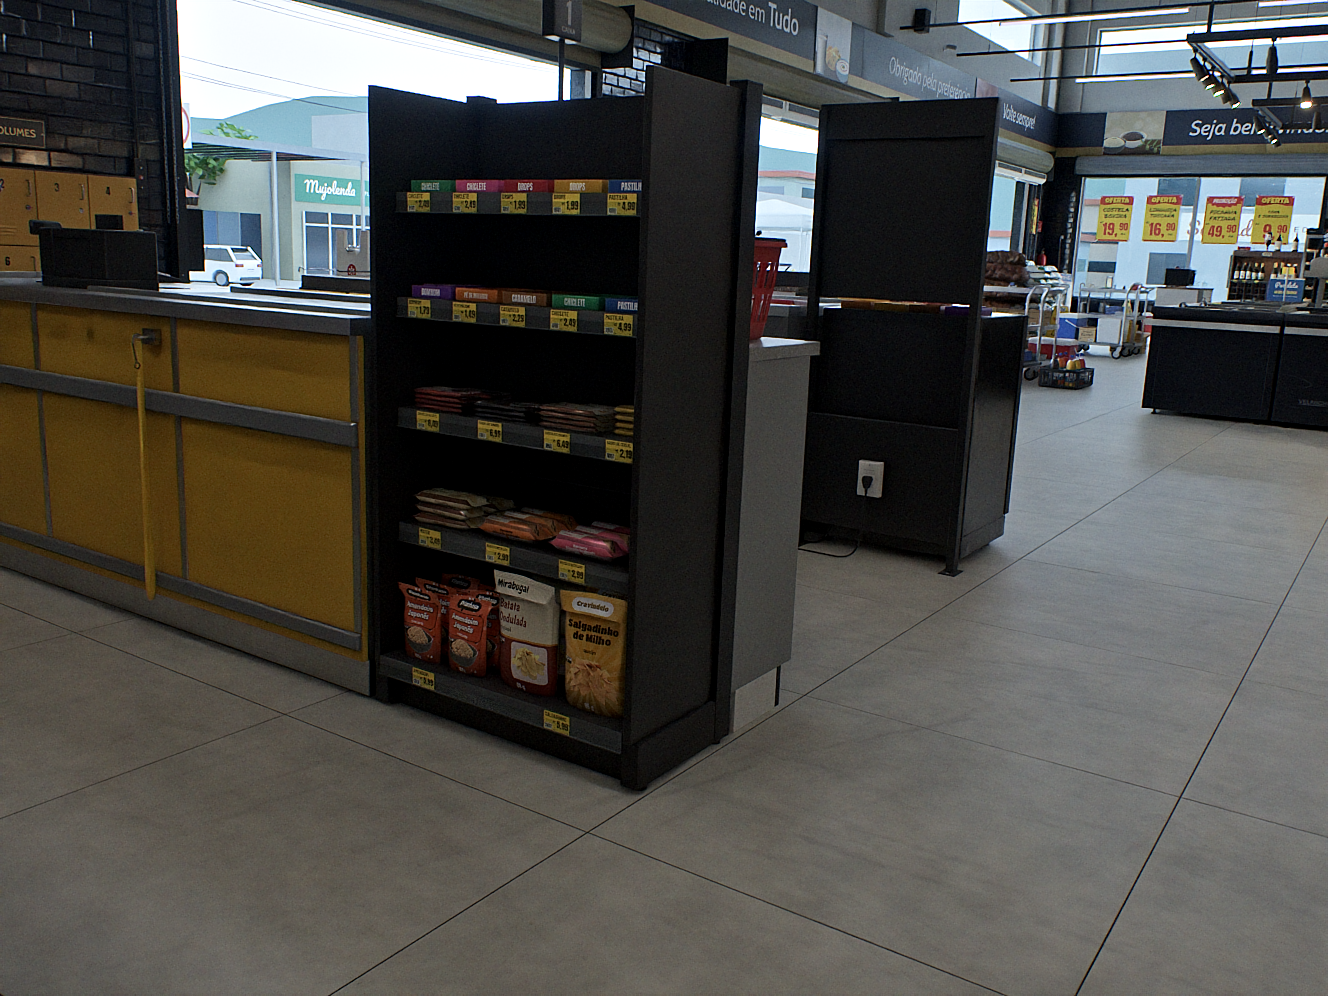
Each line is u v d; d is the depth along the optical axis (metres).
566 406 2.303
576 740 2.338
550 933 1.770
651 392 2.087
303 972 1.651
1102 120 21.685
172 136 6.968
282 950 1.700
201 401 2.772
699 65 11.718
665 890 1.903
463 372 2.666
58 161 6.618
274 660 2.847
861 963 1.726
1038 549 4.342
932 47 16.750
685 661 2.330
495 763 2.348
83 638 2.975
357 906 1.821
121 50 6.828
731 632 2.452
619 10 10.111
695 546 2.297
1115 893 1.950
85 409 3.103
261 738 2.421
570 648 2.295
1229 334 8.326
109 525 3.121
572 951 1.727
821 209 4.023
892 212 3.900
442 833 2.059
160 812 2.093
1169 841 2.137
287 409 2.620
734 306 2.273
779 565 2.617
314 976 1.643
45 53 6.472
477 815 2.129
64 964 1.647
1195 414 8.838
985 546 4.355
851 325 4.126
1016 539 4.489
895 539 4.149
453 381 2.643
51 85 6.524
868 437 4.042
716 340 2.249
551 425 2.299
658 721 2.276
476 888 1.886
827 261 4.062
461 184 2.352
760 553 2.531
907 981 1.687
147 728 2.447
